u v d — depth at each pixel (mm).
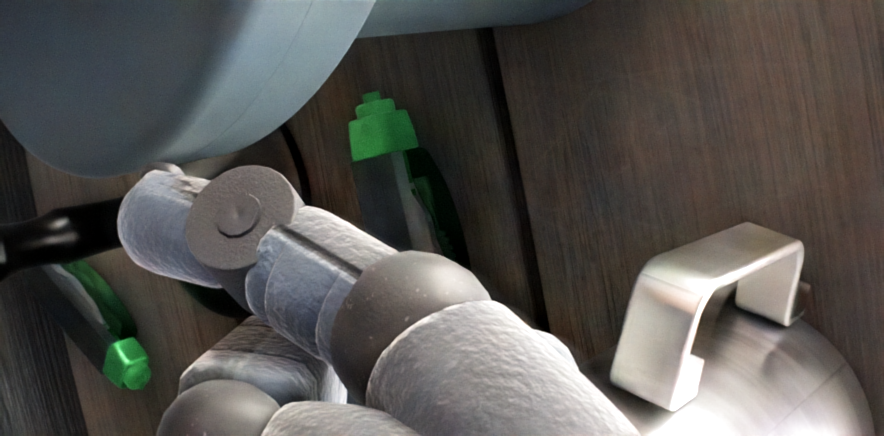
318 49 208
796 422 251
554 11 304
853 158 274
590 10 314
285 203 159
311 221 158
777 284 275
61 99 224
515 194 348
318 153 395
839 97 273
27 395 540
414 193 354
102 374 517
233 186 163
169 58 198
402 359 139
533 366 135
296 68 209
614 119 317
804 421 253
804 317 292
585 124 324
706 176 303
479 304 144
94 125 218
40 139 232
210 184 164
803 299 283
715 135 298
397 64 364
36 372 545
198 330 460
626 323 232
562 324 344
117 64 209
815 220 284
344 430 133
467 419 130
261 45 195
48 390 550
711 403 240
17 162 545
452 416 131
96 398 526
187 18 193
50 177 512
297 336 155
